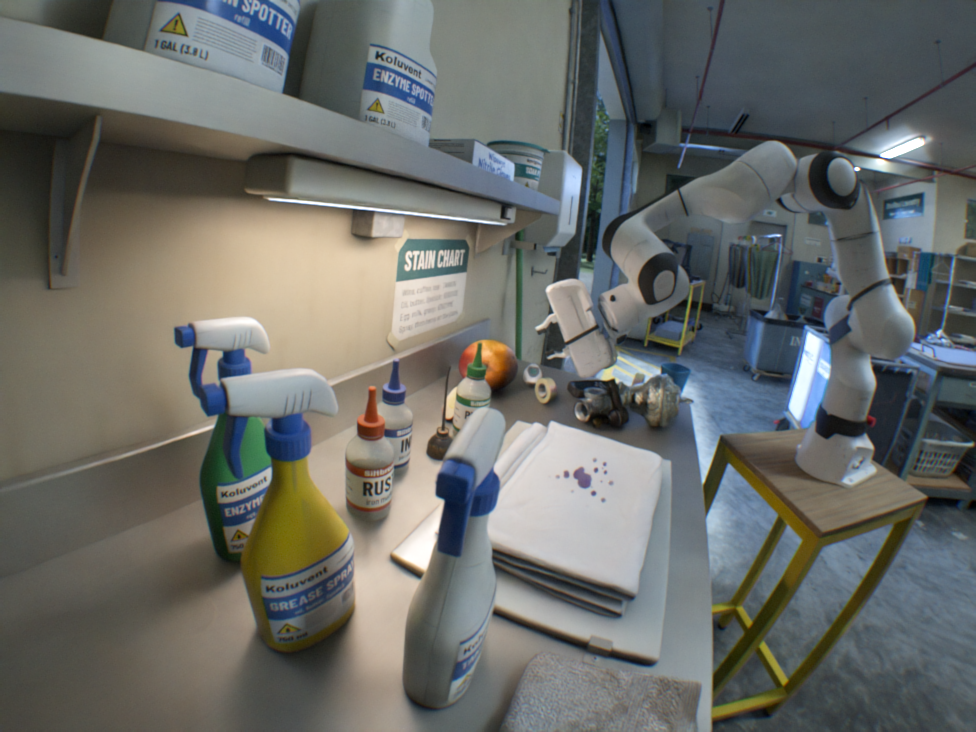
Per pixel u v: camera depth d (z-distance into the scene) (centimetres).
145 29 17.9
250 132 24.2
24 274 21.5
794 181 57.7
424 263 81.7
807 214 625.2
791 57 274.2
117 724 9.4
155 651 16.2
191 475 35.6
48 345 23.6
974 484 85.6
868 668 44.3
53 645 11.9
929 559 71.1
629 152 432.3
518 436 58.8
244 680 17.0
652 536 38.4
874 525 38.3
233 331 30.4
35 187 21.8
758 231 691.3
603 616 27.0
